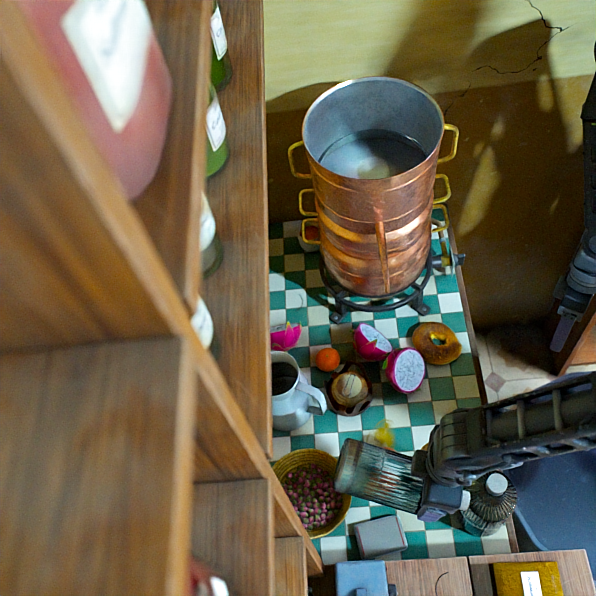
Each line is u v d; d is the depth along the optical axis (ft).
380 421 4.265
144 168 1.101
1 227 0.731
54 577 0.812
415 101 3.687
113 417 0.915
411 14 3.648
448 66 3.971
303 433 4.292
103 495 0.858
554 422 2.148
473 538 3.830
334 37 3.759
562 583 3.242
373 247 3.855
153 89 1.125
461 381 4.340
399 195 3.466
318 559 3.074
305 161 4.651
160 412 0.909
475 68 3.993
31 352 0.988
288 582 2.304
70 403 0.935
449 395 4.300
